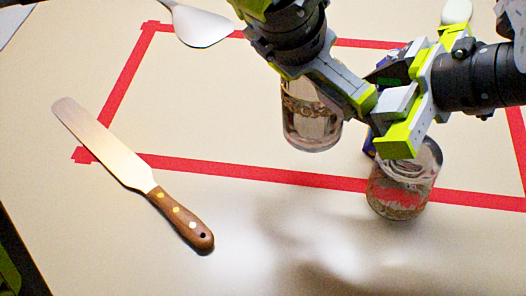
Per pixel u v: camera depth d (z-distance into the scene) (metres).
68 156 0.693
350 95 0.427
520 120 0.735
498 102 0.408
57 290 0.564
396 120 0.432
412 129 0.409
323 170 0.675
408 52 0.495
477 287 0.565
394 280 0.571
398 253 0.593
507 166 0.679
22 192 0.653
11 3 0.201
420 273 0.577
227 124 0.732
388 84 0.525
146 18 0.906
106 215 0.630
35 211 0.634
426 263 0.585
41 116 0.744
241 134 0.719
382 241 0.604
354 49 0.846
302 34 0.409
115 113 0.747
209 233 0.592
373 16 0.908
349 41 0.861
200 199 0.645
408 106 0.428
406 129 0.411
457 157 0.690
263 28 0.405
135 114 0.746
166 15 0.912
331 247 0.599
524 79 0.377
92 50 0.846
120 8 0.927
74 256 0.592
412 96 0.434
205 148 0.702
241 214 0.629
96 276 0.575
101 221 0.624
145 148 0.702
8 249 0.269
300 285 0.567
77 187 0.658
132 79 0.798
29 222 0.623
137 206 0.638
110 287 0.567
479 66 0.405
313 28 0.416
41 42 0.861
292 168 0.678
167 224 0.620
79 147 0.704
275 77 0.801
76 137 0.716
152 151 0.699
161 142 0.710
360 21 0.899
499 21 0.407
